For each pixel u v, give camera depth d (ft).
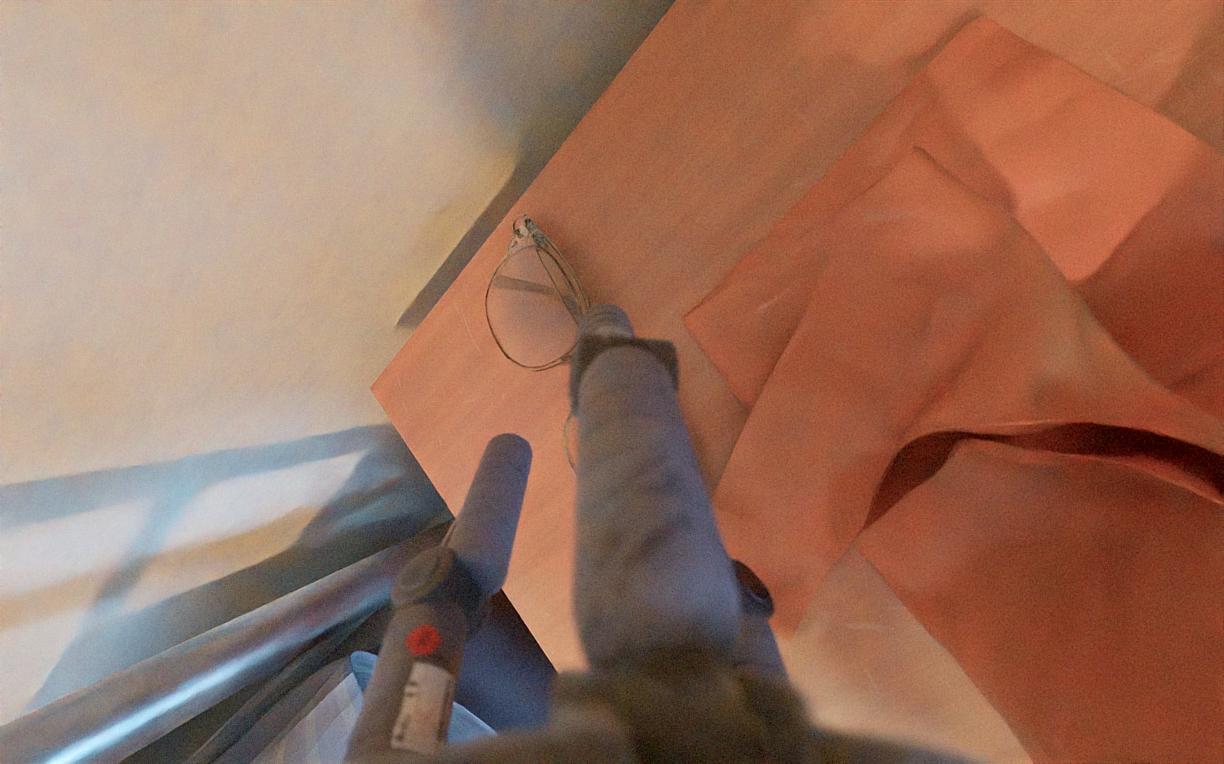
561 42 0.692
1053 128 0.434
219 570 1.388
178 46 0.435
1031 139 0.440
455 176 0.766
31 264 0.497
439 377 0.797
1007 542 0.423
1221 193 0.397
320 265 0.737
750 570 0.338
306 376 0.931
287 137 0.557
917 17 0.499
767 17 0.555
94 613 1.136
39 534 0.814
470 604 0.298
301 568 1.848
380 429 1.321
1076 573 0.358
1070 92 0.430
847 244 0.410
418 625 0.265
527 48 0.664
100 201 0.491
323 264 0.739
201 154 0.515
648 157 0.625
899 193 0.375
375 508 1.837
